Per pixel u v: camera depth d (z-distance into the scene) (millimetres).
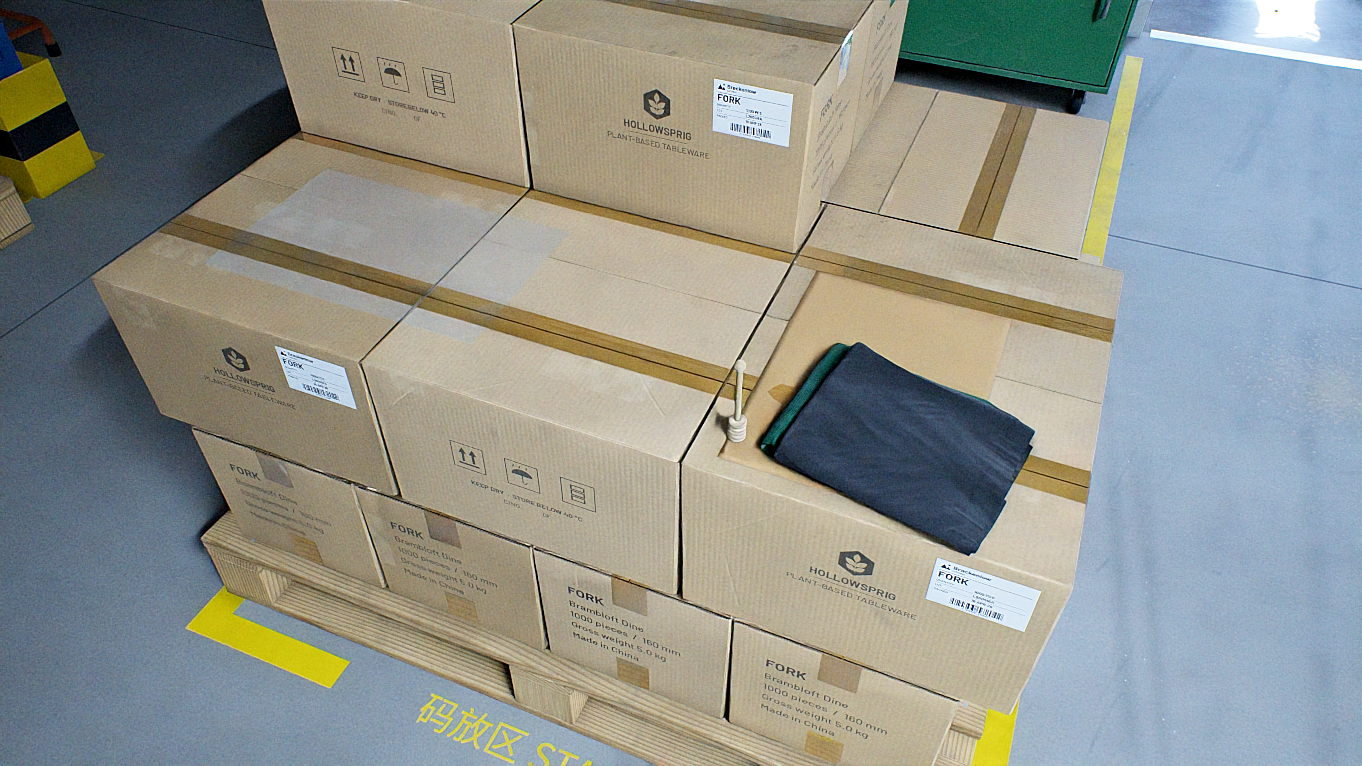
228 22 3336
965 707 1408
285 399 1304
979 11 2796
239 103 2941
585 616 1353
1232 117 2944
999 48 2837
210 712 1547
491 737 1519
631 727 1513
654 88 1271
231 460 1463
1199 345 2202
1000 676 1091
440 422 1200
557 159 1407
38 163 2516
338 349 1201
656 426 1113
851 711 1245
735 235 1370
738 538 1117
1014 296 1290
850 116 1444
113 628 1654
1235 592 1731
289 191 1449
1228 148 2816
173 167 2682
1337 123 2920
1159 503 1873
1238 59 3218
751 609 1196
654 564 1216
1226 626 1681
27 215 2436
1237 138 2856
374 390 1210
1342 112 2968
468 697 1568
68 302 2264
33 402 2032
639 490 1132
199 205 1420
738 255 1350
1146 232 2515
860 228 1399
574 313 1256
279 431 1362
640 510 1156
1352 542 1814
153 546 1775
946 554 1000
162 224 2490
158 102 2936
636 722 1519
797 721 1312
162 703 1558
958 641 1081
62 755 1498
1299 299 2324
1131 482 1910
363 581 1550
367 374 1194
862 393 1116
